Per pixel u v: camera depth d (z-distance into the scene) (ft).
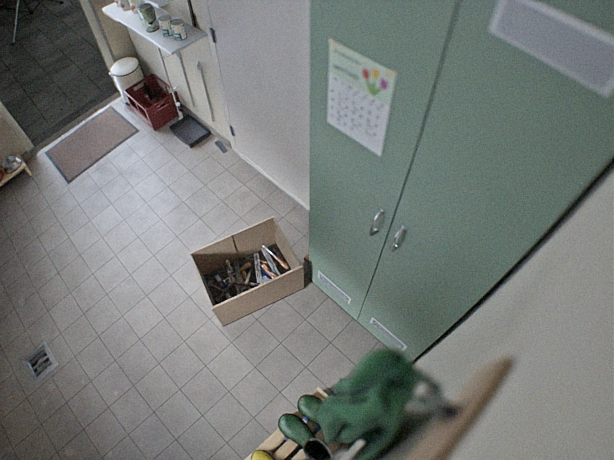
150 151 9.716
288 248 7.196
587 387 0.765
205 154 9.615
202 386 6.723
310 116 4.136
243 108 7.830
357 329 7.293
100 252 8.173
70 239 8.349
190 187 9.079
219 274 7.868
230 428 6.335
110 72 9.787
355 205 4.657
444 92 2.669
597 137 1.986
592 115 1.932
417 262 4.437
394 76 2.914
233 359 7.000
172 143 9.843
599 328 0.917
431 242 3.986
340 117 3.763
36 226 8.544
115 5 7.696
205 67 7.853
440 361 3.699
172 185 9.119
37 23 13.927
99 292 7.671
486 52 2.207
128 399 6.543
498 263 3.385
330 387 6.726
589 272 1.328
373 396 1.776
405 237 4.296
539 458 0.723
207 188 9.057
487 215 3.128
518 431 0.918
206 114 9.483
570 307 1.271
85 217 8.667
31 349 6.960
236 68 6.978
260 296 7.021
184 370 6.872
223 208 8.757
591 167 2.129
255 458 5.271
